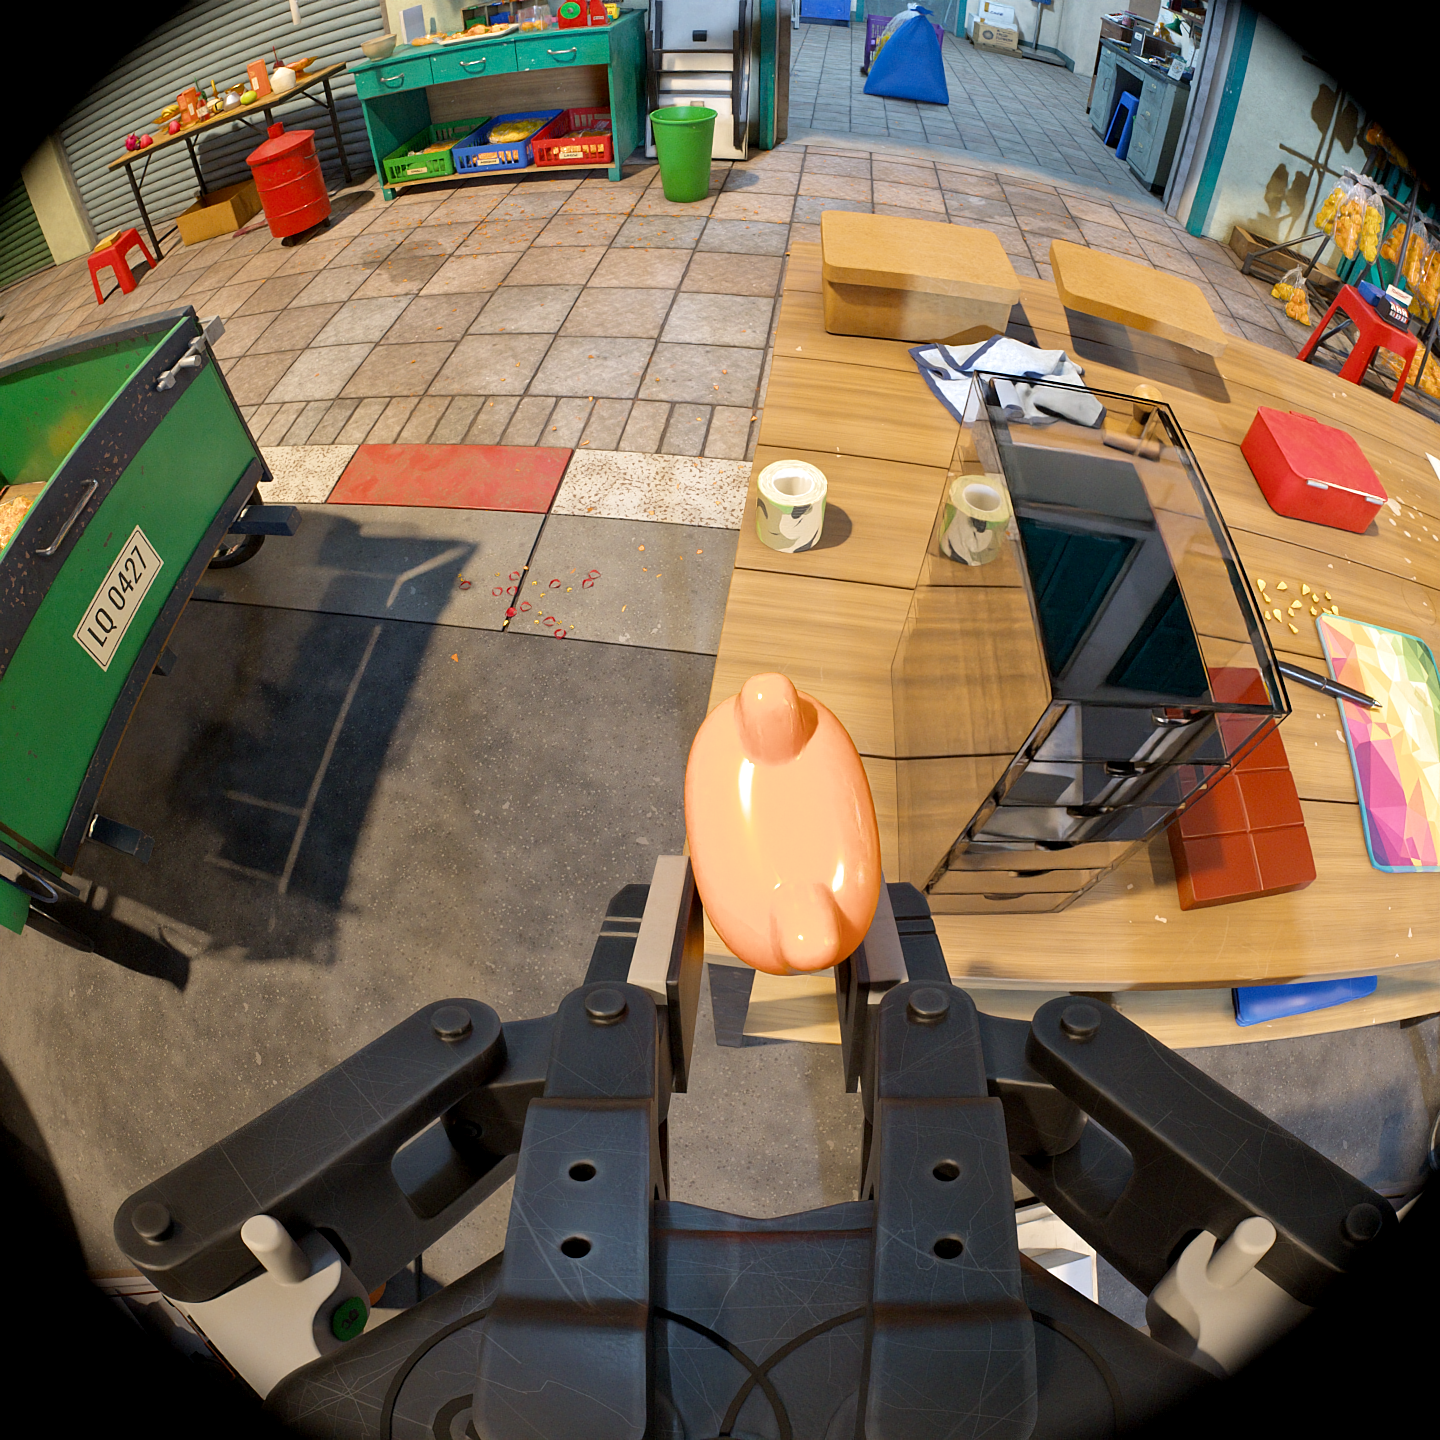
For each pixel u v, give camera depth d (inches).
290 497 68.85
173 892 47.44
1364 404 30.48
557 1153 2.42
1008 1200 2.08
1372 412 30.15
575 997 3.61
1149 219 111.15
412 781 52.84
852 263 26.56
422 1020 3.37
